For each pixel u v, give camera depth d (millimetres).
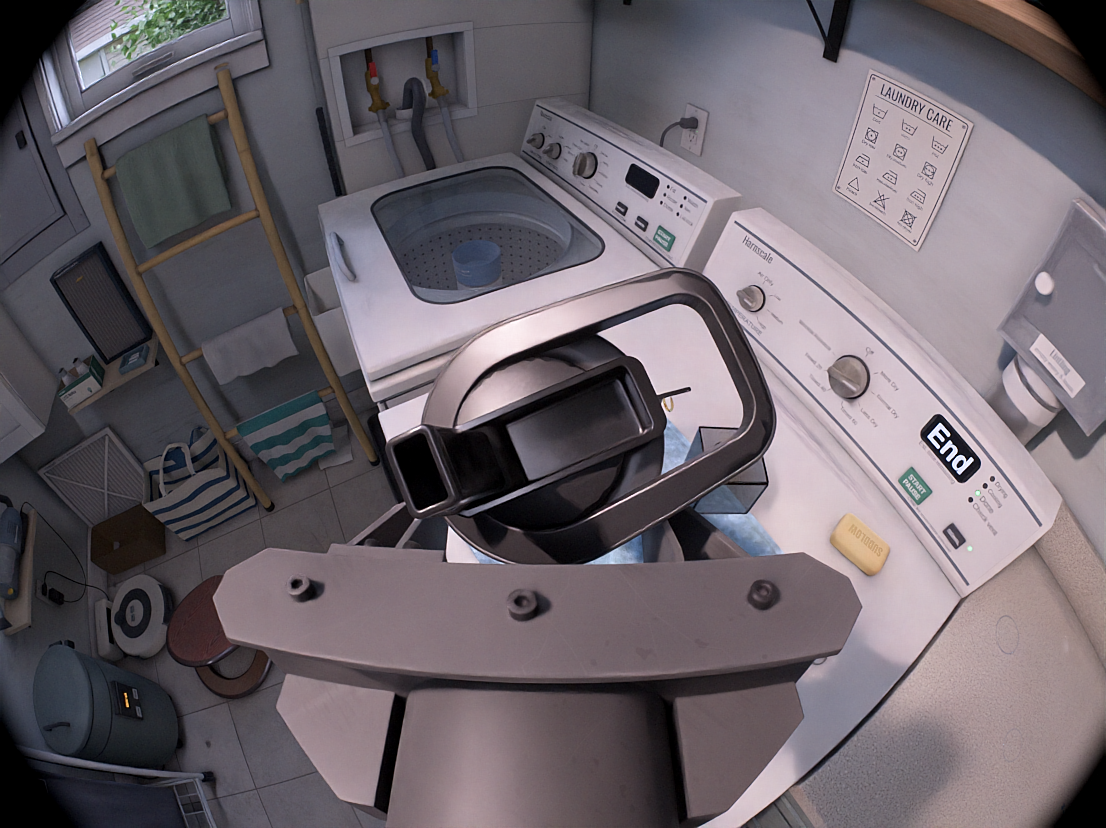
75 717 571
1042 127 309
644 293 111
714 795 66
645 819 57
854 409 607
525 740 64
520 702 70
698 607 68
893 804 330
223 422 1462
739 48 708
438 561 80
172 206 834
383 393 694
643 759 67
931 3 312
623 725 70
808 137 696
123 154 688
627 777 62
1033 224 395
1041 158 335
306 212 1137
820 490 593
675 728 82
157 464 1310
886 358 551
